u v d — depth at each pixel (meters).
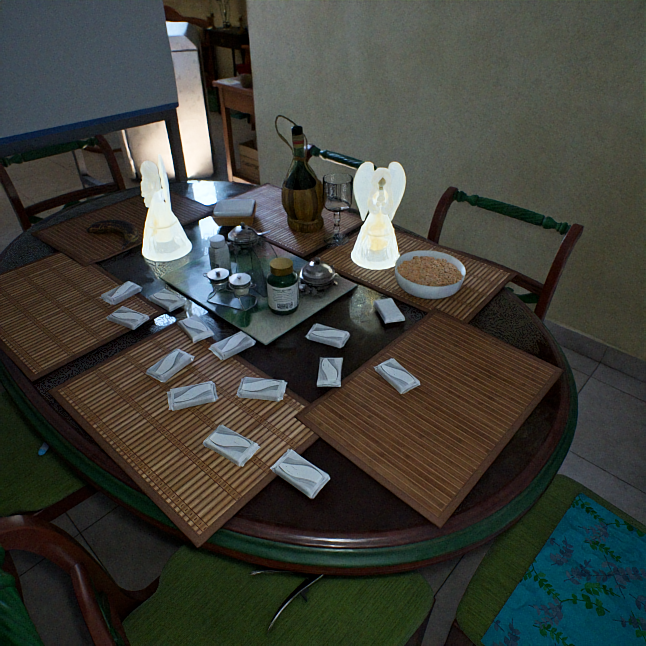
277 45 2.571
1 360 0.990
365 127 2.416
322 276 1.127
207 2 5.049
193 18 5.188
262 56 2.679
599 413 1.878
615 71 1.619
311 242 1.368
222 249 1.192
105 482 0.778
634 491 1.607
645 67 1.560
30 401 0.902
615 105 1.661
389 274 1.235
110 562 1.408
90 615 0.681
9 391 0.939
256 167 3.350
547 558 0.953
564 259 1.289
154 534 1.476
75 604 1.317
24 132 1.769
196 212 1.515
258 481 0.751
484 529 0.719
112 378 0.929
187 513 0.708
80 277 1.213
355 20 2.193
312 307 1.111
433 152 2.218
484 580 0.928
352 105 2.411
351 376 0.938
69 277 1.213
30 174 3.816
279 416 0.856
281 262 1.039
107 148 1.883
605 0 1.554
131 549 1.439
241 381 0.913
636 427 1.824
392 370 0.928
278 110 2.779
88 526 1.496
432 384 0.922
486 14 1.811
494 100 1.929
